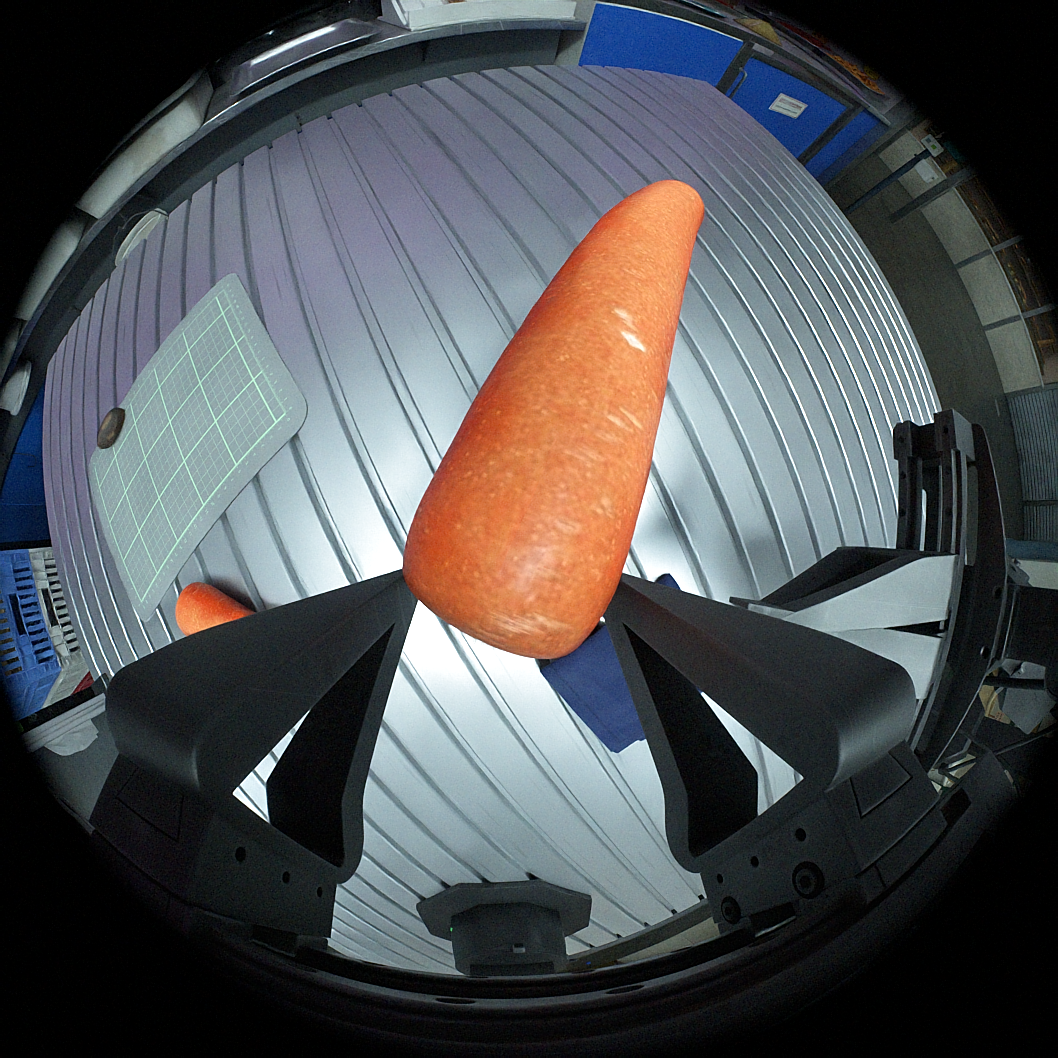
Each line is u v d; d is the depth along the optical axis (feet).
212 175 0.910
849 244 1.045
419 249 0.804
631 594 0.259
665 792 0.189
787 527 0.942
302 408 0.767
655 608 0.223
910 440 0.299
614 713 0.866
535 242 0.843
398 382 0.844
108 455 0.648
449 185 0.808
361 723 0.190
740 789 0.168
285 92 0.671
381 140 0.768
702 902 0.973
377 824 0.795
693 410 0.898
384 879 0.788
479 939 0.632
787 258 0.982
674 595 0.236
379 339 0.835
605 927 0.940
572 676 0.841
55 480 0.572
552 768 0.860
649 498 0.882
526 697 0.848
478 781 0.833
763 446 0.929
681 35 0.769
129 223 0.660
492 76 0.809
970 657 0.193
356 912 0.763
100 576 0.646
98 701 0.541
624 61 1.130
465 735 0.829
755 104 1.610
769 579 0.934
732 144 0.958
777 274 0.970
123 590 0.671
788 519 0.942
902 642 0.206
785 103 1.473
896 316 1.082
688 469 0.896
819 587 0.287
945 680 0.667
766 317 0.939
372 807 0.793
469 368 0.828
